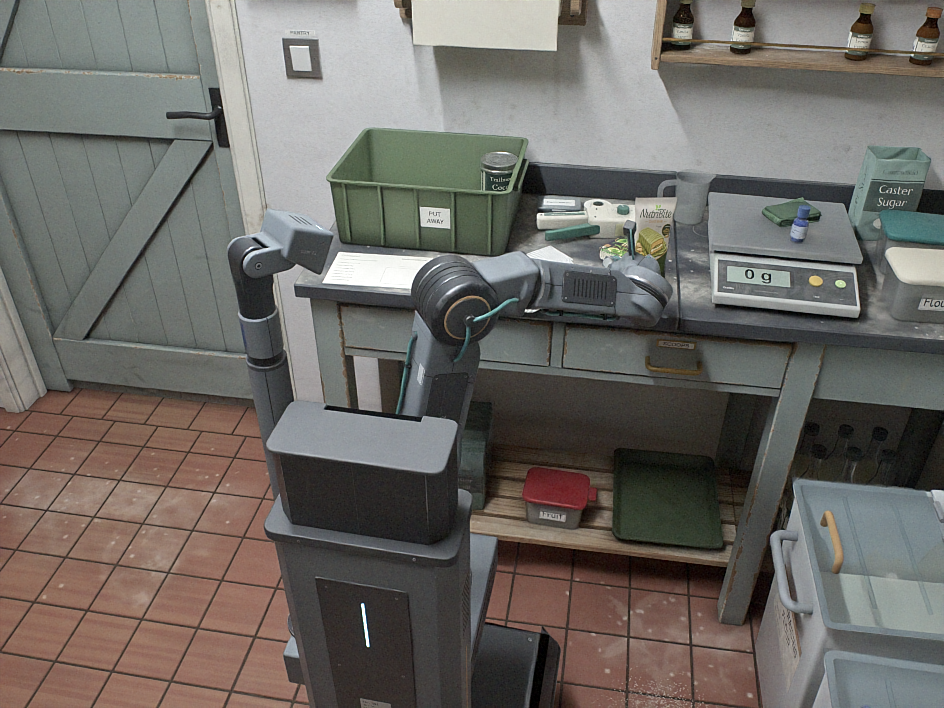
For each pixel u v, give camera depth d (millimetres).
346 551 1016
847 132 1804
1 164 2363
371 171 1977
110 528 2334
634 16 1741
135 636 2047
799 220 1588
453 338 1141
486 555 1516
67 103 2191
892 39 1682
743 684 1938
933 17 1590
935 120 1758
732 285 1572
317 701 1236
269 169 2089
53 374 2783
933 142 1785
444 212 1700
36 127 2248
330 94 1949
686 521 2149
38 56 2152
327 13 1841
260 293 1014
